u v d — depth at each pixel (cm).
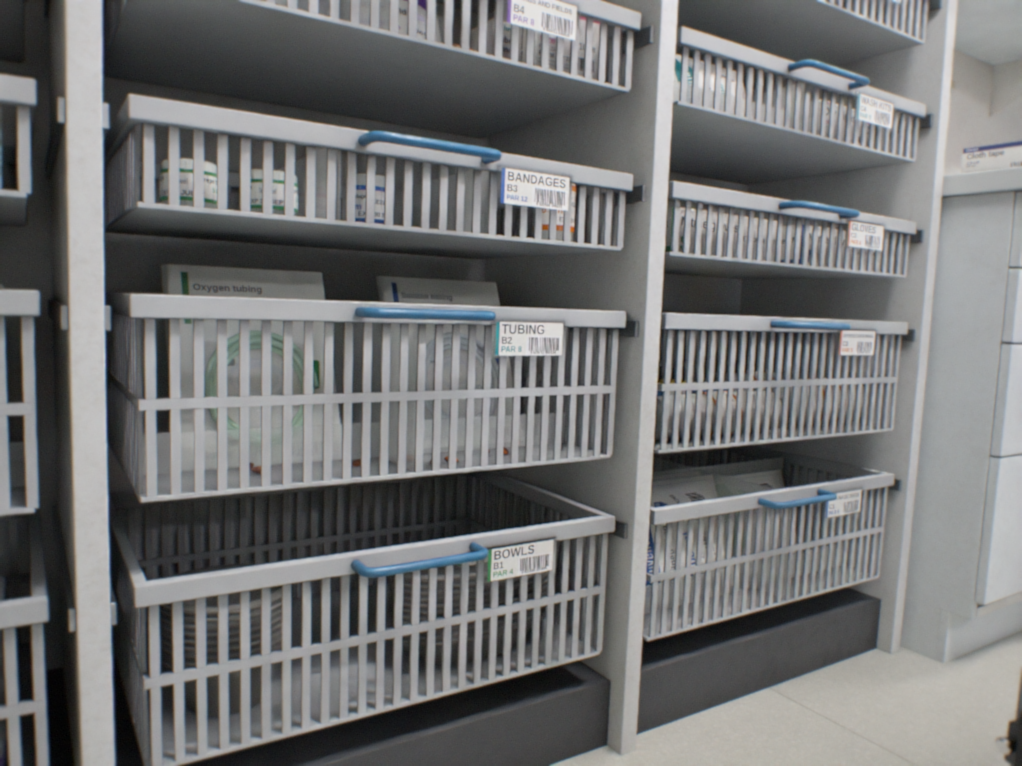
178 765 86.8
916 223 137.6
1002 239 132.5
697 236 109.9
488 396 93.9
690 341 111.4
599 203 105.5
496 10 89.0
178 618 77.1
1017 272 130.7
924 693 130.9
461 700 104.0
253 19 78.8
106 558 70.9
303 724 85.6
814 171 149.7
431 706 102.2
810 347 159.6
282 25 80.3
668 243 111.6
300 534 122.4
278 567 81.3
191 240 111.6
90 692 71.4
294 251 119.7
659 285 104.0
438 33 106.8
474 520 136.8
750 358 118.7
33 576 75.3
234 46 87.6
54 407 104.4
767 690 130.4
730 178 161.4
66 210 67.7
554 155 119.8
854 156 134.2
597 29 100.5
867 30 129.6
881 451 146.8
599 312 100.8
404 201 85.4
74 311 67.4
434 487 134.7
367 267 126.4
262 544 119.5
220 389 77.0
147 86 106.3
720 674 124.1
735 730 117.5
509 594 98.9
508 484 126.9
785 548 128.3
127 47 89.0
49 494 105.2
